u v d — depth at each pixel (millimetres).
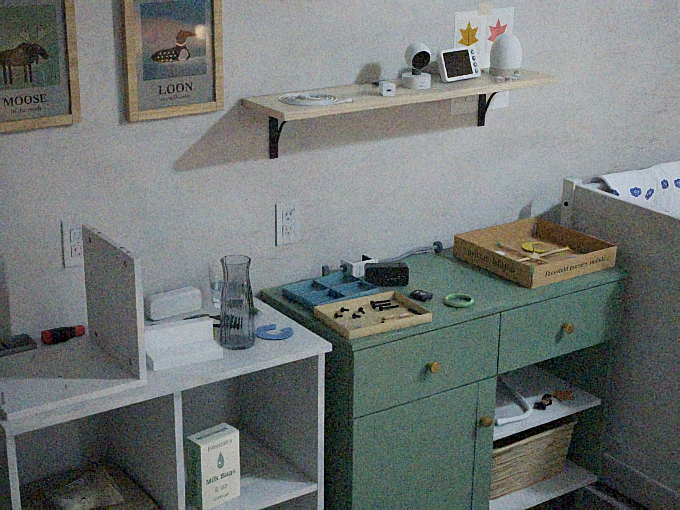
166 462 2626
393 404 2856
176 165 2830
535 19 3348
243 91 2877
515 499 3300
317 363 2727
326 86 3010
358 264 3125
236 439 2722
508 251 3345
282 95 2891
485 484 3127
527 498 3306
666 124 3794
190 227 2901
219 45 2780
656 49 3667
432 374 2902
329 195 3113
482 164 3391
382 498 2926
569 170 3601
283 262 3091
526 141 3464
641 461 3373
